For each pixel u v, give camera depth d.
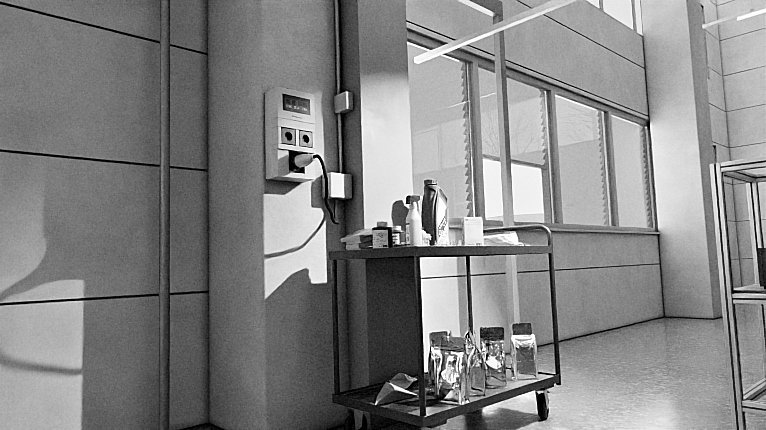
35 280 2.288
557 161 5.381
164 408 2.480
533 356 2.600
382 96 2.783
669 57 6.829
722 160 8.978
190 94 2.824
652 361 3.975
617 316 5.904
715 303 6.448
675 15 6.794
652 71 6.974
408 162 2.871
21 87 2.315
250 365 2.449
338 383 2.403
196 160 2.815
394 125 2.824
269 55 2.520
